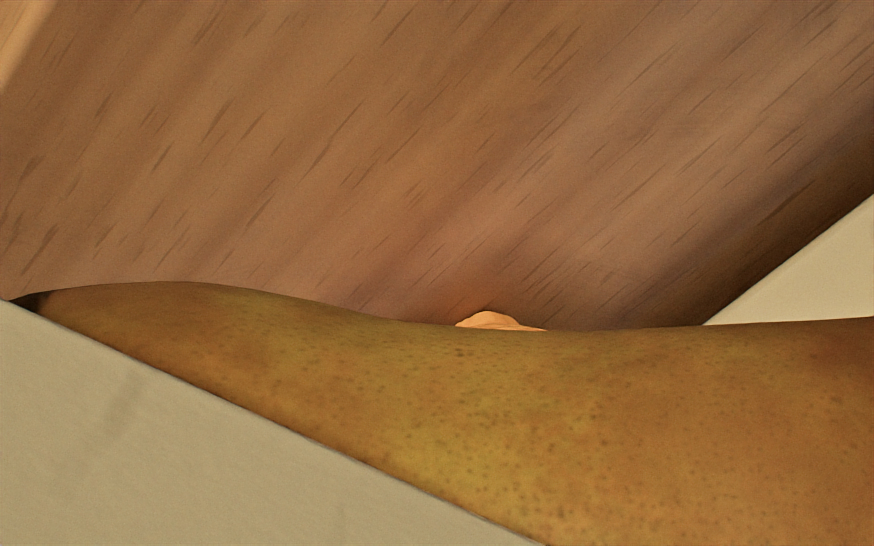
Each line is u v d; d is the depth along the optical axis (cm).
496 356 8.7
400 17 20.3
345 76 21.1
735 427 7.9
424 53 21.0
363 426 8.0
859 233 24.0
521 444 7.9
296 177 22.9
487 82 21.9
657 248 26.8
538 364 8.6
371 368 8.5
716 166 24.9
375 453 7.8
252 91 21.0
